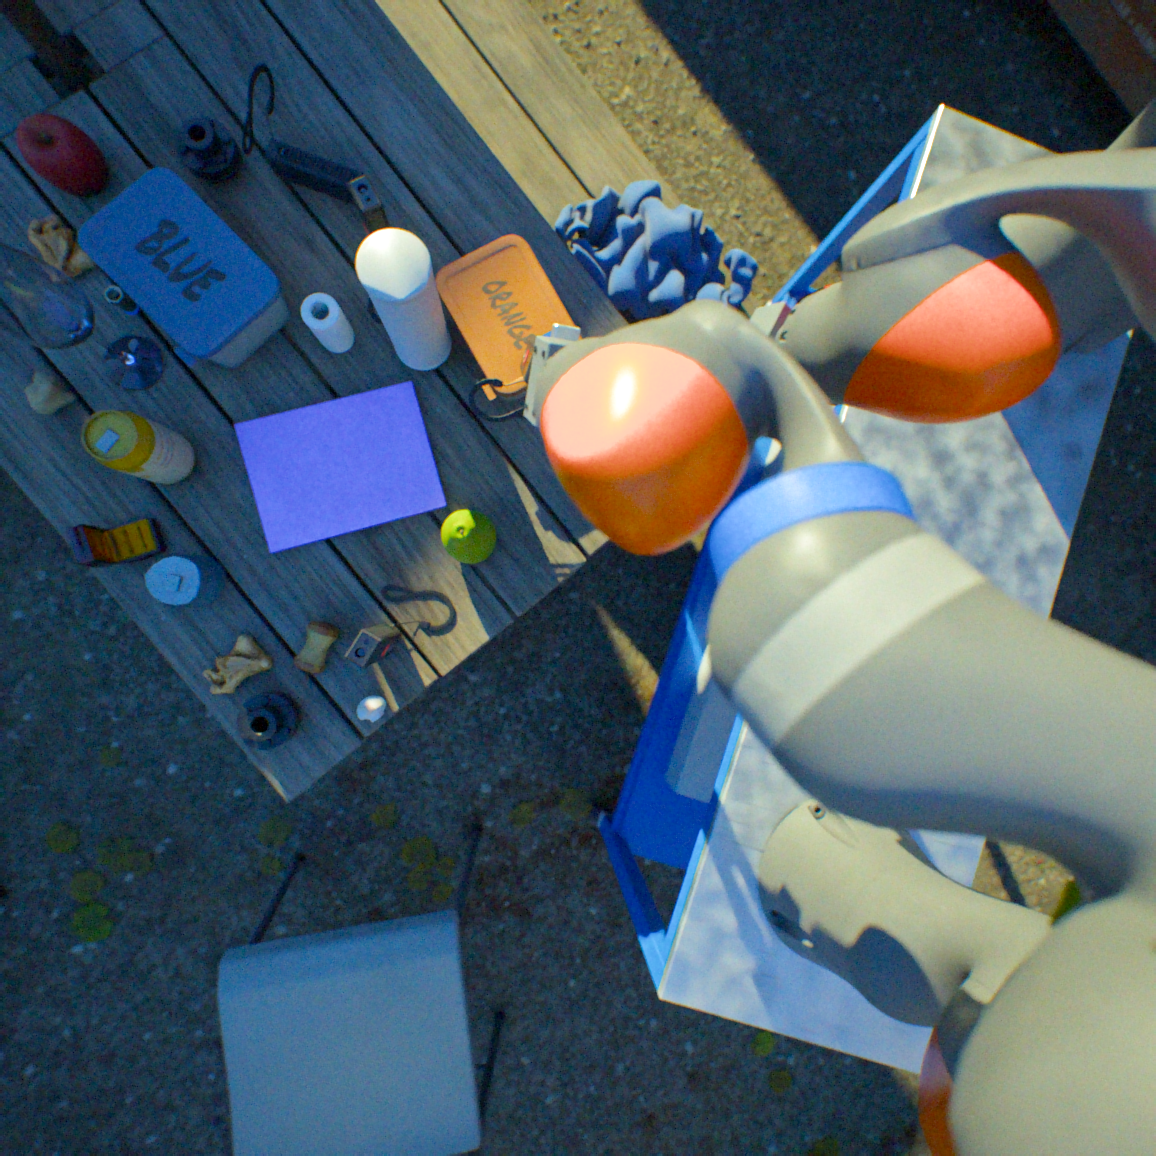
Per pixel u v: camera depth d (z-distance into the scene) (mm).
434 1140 1071
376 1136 1063
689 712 1340
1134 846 225
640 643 1587
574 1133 1529
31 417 760
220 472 780
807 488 296
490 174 829
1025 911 596
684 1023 1566
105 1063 1426
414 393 799
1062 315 823
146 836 1450
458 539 714
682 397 347
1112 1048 200
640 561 1594
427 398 810
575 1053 1535
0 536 1440
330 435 786
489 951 1521
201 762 1468
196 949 1453
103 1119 1422
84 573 1455
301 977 1057
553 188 1163
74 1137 1414
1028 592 921
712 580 1384
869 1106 1608
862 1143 1603
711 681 1274
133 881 1444
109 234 702
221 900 1462
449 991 1083
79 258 757
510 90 1164
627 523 362
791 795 873
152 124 786
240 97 798
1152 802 220
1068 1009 216
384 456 792
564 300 833
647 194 1108
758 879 864
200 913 1457
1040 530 926
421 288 605
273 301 724
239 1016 1045
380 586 796
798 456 340
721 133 1656
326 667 786
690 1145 1557
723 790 870
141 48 788
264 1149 1045
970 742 239
